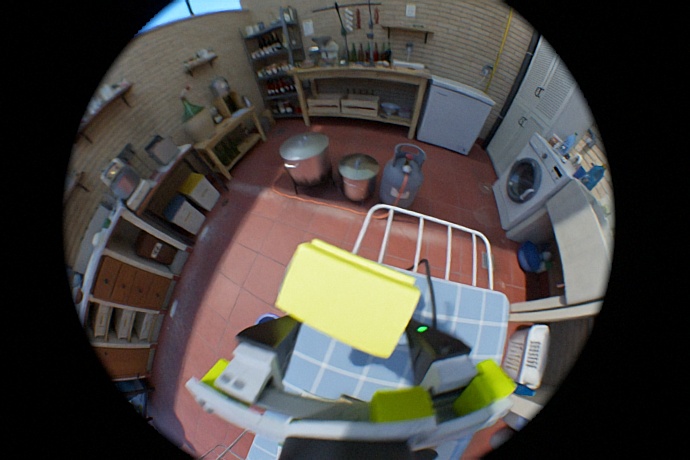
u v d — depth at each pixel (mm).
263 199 1492
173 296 1016
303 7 847
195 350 772
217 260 1198
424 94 1481
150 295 753
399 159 995
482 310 175
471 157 1610
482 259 990
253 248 1233
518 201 859
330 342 188
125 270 537
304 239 1238
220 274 1130
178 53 568
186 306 974
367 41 1186
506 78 778
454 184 1393
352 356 175
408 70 1127
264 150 1961
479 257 1003
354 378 157
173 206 1141
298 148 1064
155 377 501
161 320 857
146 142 773
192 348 777
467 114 1160
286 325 89
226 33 859
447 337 68
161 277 889
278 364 62
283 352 70
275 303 1003
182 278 1116
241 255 1209
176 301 992
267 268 1139
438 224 1194
